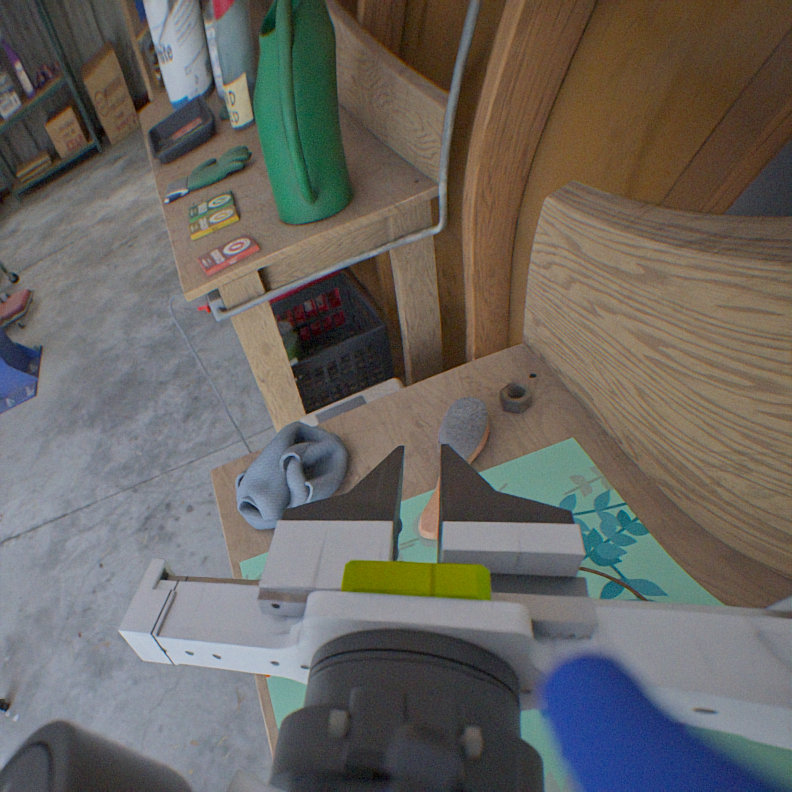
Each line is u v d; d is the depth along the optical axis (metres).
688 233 0.348
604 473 0.443
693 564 0.378
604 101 0.678
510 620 0.108
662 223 0.361
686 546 0.386
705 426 0.356
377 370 1.437
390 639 0.115
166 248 3.127
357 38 1.030
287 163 0.825
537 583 0.134
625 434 0.433
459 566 0.118
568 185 0.423
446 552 0.138
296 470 0.531
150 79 4.518
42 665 1.724
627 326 0.385
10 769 0.079
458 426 0.489
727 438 0.347
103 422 2.343
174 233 1.117
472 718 0.102
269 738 0.436
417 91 0.831
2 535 2.185
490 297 0.954
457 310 1.258
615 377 0.417
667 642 0.114
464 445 0.479
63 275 3.566
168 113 1.741
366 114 1.035
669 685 0.108
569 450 0.467
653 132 0.631
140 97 5.485
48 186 5.389
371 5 1.053
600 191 0.403
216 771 1.321
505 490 0.472
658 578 0.381
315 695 0.122
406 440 0.546
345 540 0.149
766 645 0.110
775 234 0.324
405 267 0.993
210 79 1.624
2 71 5.017
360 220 0.870
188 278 0.965
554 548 0.128
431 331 1.137
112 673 1.601
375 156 0.980
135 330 2.684
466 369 0.566
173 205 1.228
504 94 0.709
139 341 2.606
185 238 1.078
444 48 0.955
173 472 1.988
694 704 0.110
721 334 0.333
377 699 0.095
